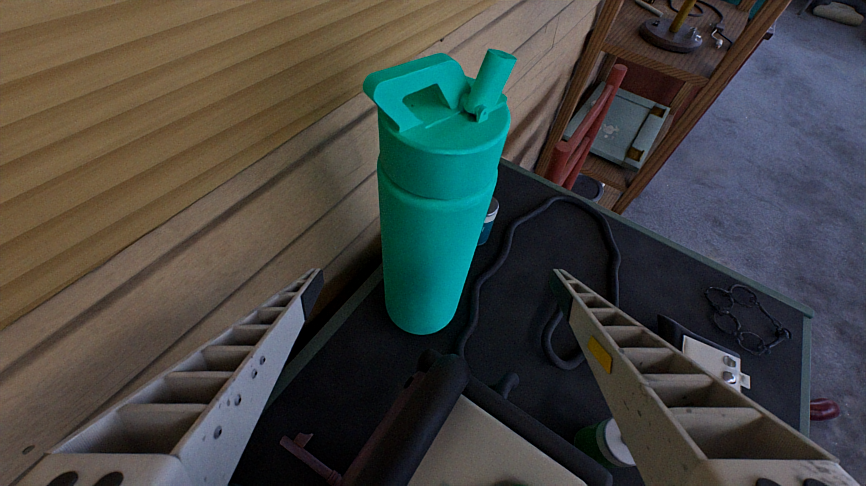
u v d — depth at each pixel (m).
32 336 0.167
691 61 0.872
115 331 0.206
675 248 0.452
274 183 0.257
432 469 0.144
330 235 0.352
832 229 1.795
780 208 1.854
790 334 0.380
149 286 0.212
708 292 0.417
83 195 0.140
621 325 0.120
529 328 0.374
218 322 0.280
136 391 0.087
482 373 0.343
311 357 0.340
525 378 0.344
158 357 0.248
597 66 1.347
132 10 0.125
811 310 0.413
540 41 0.610
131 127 0.142
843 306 1.532
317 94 0.216
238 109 0.177
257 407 0.102
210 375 0.092
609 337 0.107
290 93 0.199
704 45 0.928
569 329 0.377
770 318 0.392
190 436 0.074
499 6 0.404
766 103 2.445
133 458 0.070
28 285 0.140
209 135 0.172
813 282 1.594
